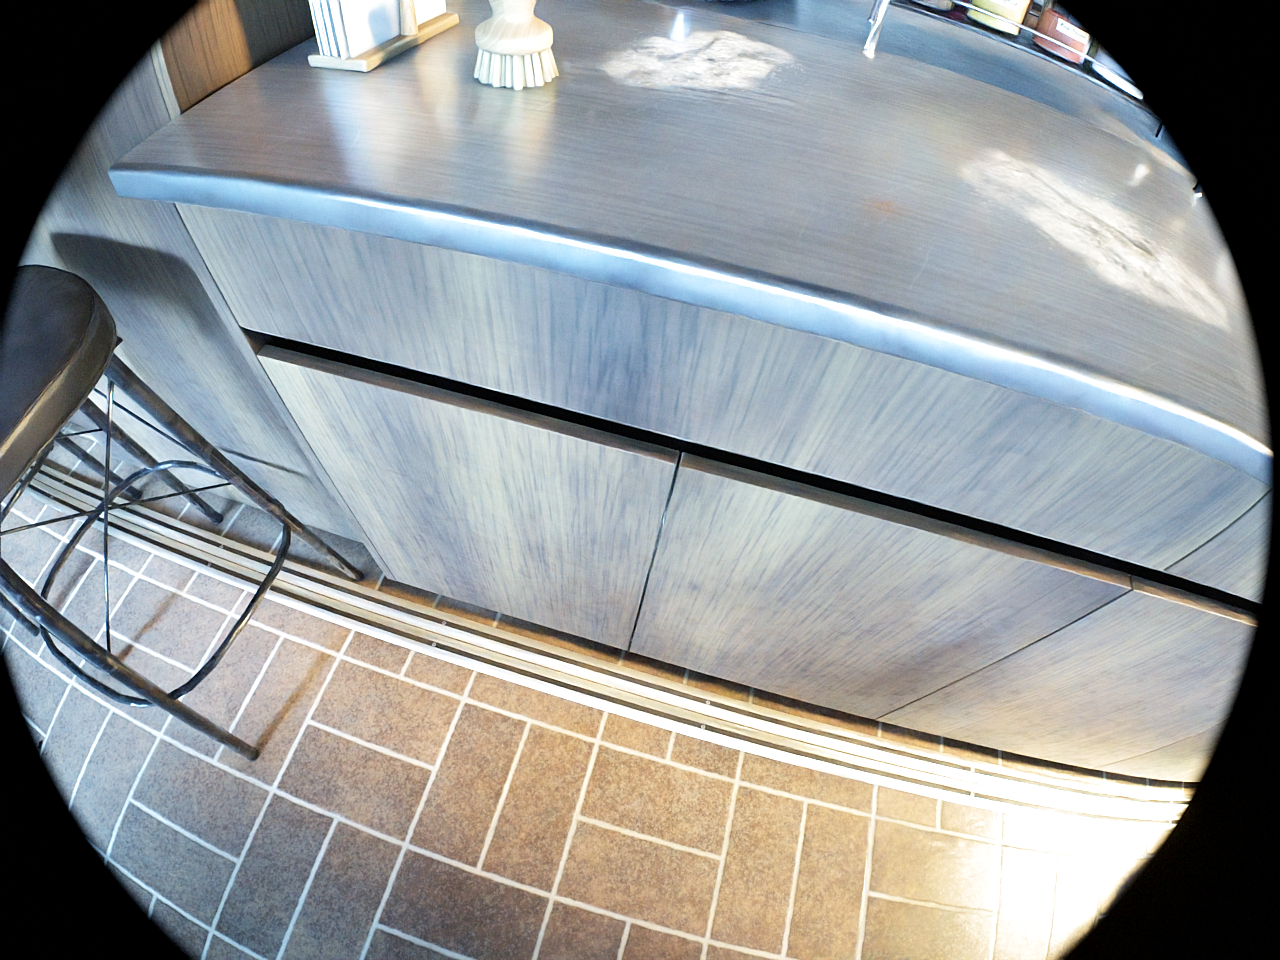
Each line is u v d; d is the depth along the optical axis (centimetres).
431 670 106.9
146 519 118.4
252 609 83.6
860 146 45.0
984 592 56.0
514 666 108.2
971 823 97.3
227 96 44.3
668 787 98.7
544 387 48.7
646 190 37.5
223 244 44.3
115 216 56.9
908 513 51.6
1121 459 37.3
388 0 47.3
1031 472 41.1
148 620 106.2
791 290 32.8
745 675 95.7
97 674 98.6
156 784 89.5
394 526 83.9
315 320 49.5
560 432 53.8
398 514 79.8
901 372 37.4
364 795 93.5
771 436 46.1
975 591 56.3
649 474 55.1
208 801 89.5
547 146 40.2
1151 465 36.8
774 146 43.2
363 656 107.2
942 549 52.1
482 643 110.2
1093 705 71.3
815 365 39.0
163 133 40.3
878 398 39.8
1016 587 53.7
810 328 34.4
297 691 102.2
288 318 50.3
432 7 53.3
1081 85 72.4
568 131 41.9
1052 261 37.9
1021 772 102.4
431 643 109.5
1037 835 96.1
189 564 113.4
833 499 51.8
